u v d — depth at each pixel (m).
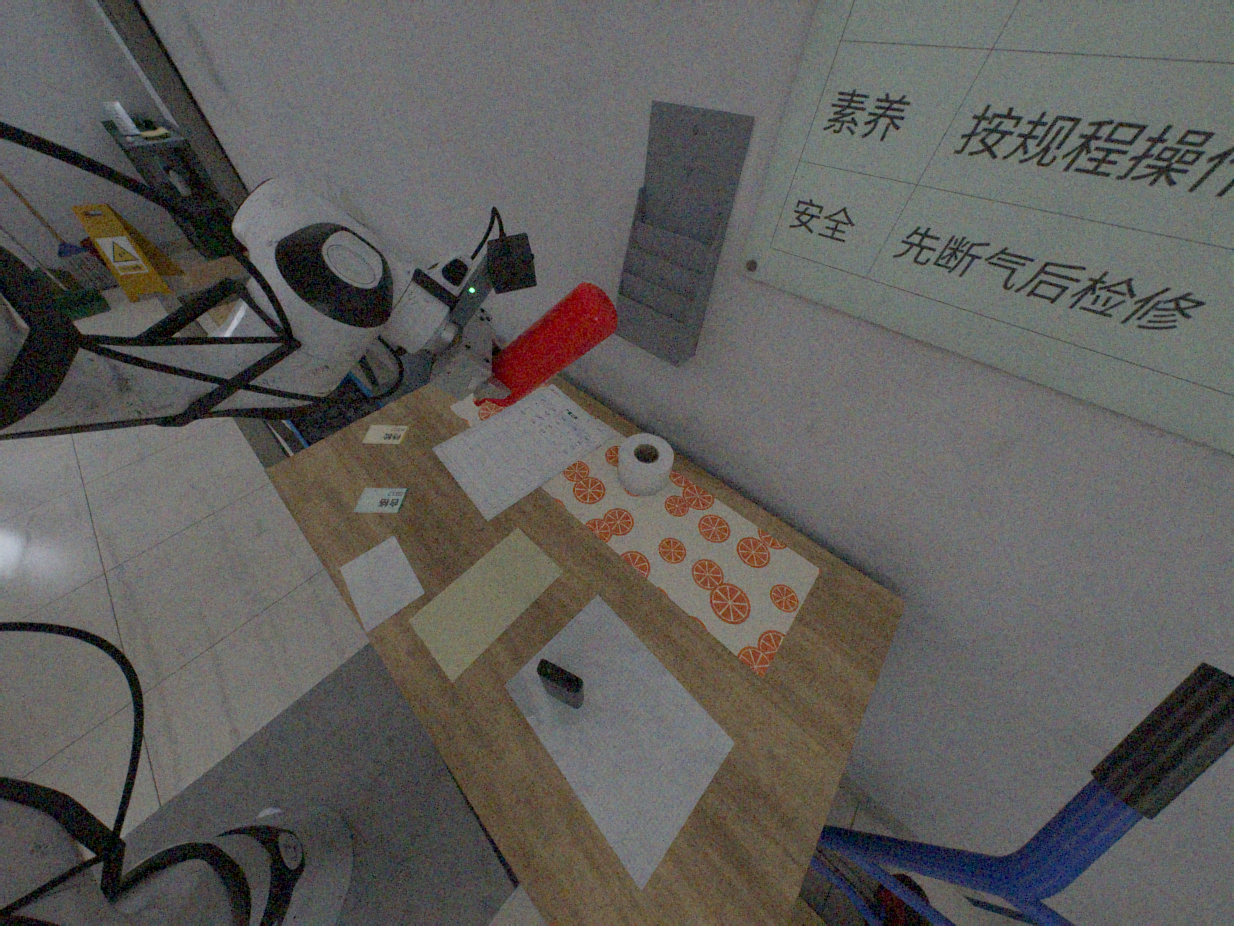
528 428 0.792
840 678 0.506
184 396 0.287
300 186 0.348
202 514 1.678
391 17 0.694
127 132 2.576
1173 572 0.374
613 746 0.456
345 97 0.949
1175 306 0.289
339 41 0.841
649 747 0.456
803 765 0.448
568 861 0.395
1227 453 0.313
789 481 0.642
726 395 0.635
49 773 1.115
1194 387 0.303
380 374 2.320
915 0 0.295
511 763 0.445
